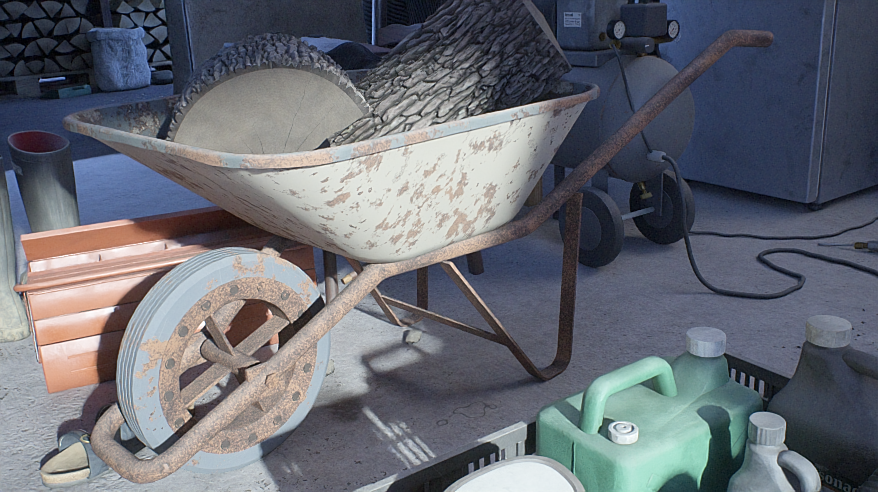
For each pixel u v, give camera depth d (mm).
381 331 1791
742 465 950
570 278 1546
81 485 1293
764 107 2430
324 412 1473
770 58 2382
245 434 1300
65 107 5250
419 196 1165
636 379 991
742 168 2534
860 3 2317
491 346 1696
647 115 1529
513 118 1178
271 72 1170
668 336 1702
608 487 942
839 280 1946
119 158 3665
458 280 1393
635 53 2076
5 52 5686
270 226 1336
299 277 1316
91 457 1288
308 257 1732
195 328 1204
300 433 1409
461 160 1177
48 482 1276
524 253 2228
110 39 5770
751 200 2603
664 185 2179
